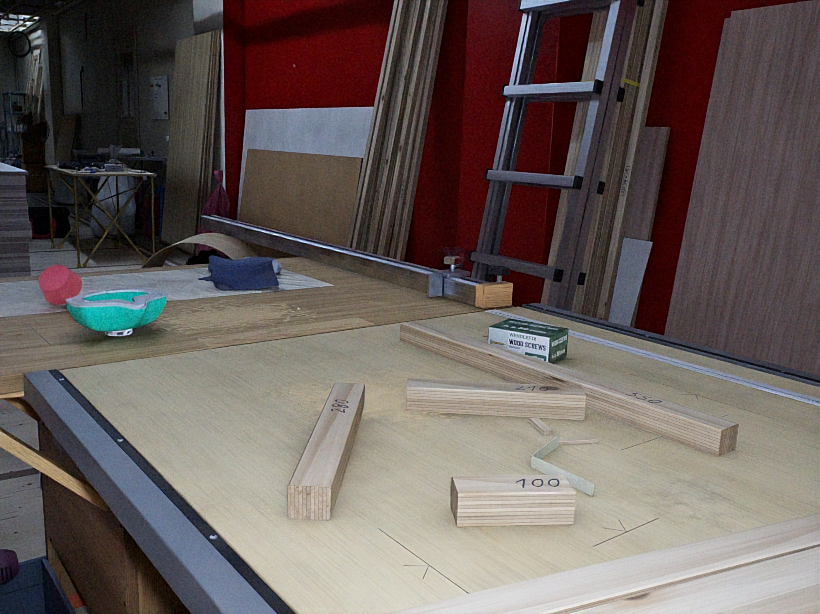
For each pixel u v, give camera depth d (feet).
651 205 9.895
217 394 3.134
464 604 1.589
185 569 1.863
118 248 22.336
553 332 3.735
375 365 3.611
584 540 2.085
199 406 2.990
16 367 3.386
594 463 2.592
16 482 7.539
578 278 9.271
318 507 2.132
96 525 4.179
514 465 2.552
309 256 6.604
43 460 3.651
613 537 2.105
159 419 2.841
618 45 8.896
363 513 2.190
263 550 1.976
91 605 4.458
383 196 13.246
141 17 28.179
